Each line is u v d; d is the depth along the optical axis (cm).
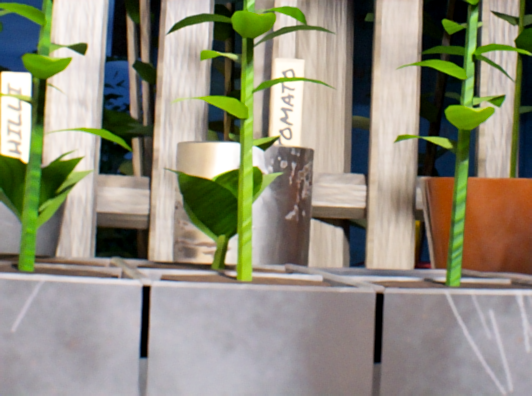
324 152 102.0
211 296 32.8
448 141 38.9
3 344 31.5
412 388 33.6
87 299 32.1
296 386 33.0
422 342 33.9
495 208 74.2
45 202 41.0
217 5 117.4
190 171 74.0
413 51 99.9
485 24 101.3
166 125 96.0
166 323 32.5
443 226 76.2
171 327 32.5
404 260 97.5
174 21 97.1
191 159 74.0
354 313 33.6
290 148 74.0
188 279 35.2
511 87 100.7
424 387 33.7
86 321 32.0
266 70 102.9
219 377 32.6
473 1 38.3
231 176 41.3
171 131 96.0
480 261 74.6
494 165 99.6
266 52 103.2
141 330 32.3
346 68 104.7
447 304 34.1
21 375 31.5
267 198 72.9
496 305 34.4
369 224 97.8
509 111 100.4
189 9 97.5
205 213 42.0
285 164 73.7
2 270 34.2
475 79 129.2
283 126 75.5
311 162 75.9
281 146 73.6
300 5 99.2
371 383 33.4
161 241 94.7
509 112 100.4
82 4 96.1
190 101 96.5
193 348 32.5
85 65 95.5
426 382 33.7
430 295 34.1
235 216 41.5
